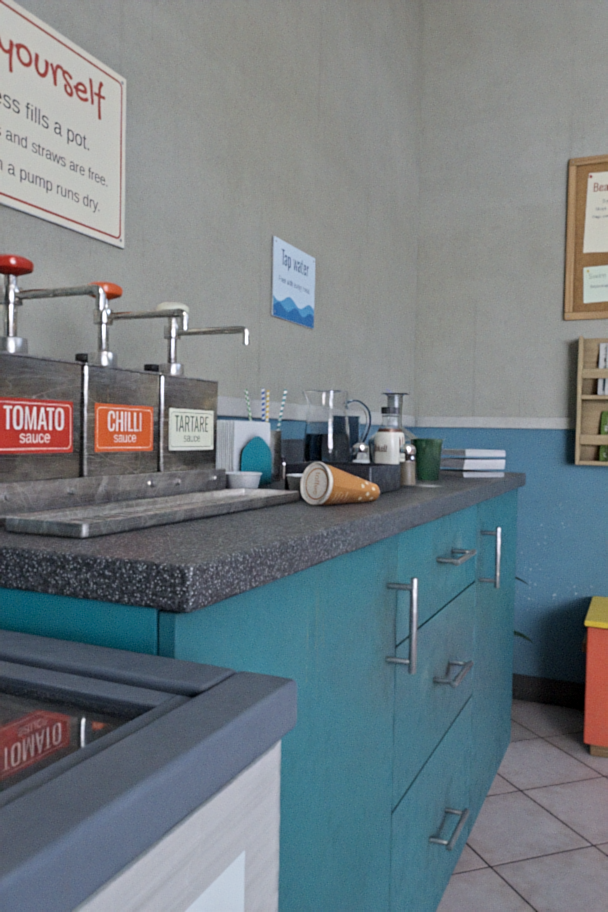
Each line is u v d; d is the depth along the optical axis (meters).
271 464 1.589
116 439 0.967
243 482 1.239
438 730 1.419
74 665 0.526
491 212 2.935
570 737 2.567
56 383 0.866
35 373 0.835
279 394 1.946
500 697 2.064
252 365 1.807
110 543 0.687
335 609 0.915
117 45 1.318
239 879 0.433
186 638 0.614
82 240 1.252
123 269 1.352
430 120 3.026
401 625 1.174
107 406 0.949
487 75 2.929
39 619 0.657
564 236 2.825
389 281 2.742
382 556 1.076
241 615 0.698
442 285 3.021
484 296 2.953
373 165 2.545
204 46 1.571
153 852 0.355
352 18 2.328
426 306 3.051
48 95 1.163
